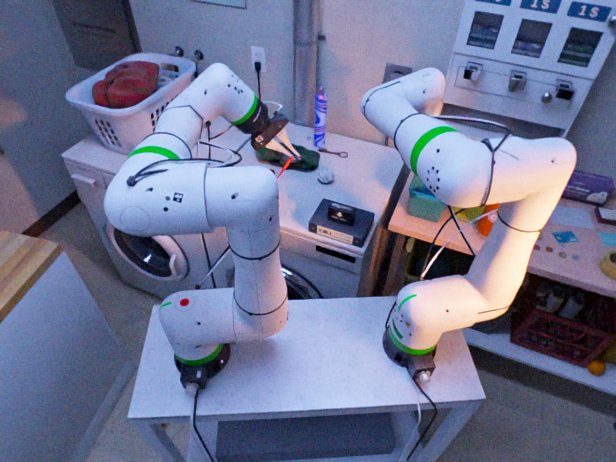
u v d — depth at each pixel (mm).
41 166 2560
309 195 1606
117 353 1865
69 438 1625
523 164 741
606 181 1578
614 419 1907
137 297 2358
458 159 736
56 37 2353
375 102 1058
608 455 1794
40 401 1431
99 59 2328
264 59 1909
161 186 664
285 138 1228
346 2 1602
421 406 1093
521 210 845
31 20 2225
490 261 963
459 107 1601
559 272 1380
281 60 1884
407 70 1678
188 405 1056
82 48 2324
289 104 2025
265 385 1098
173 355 1153
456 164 734
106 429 1844
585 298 1939
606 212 1569
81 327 1585
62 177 2731
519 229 874
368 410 1088
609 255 1374
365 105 1105
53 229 2727
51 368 1459
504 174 736
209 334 972
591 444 1828
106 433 1832
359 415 1603
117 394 1924
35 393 1401
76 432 1663
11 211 2457
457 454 1799
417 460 1569
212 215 689
